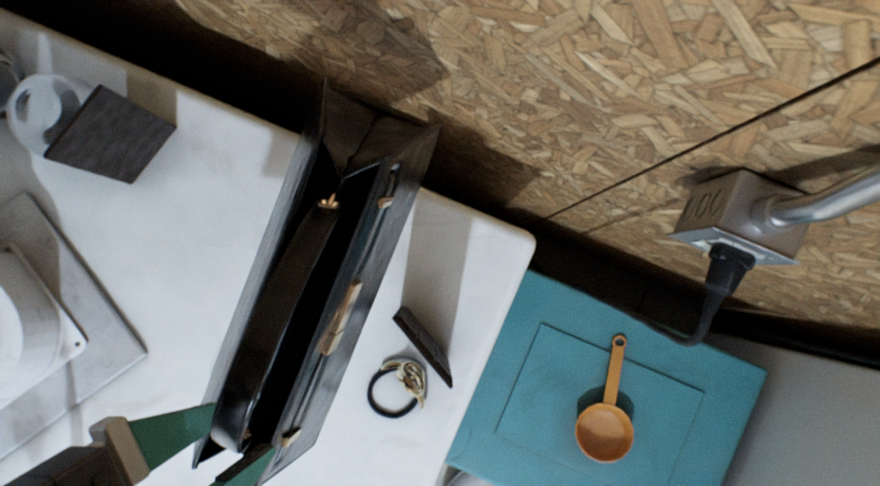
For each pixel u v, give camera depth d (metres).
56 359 0.785
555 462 1.189
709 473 1.187
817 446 1.025
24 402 0.789
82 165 0.690
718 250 0.562
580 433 1.173
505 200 1.289
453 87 0.664
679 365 1.193
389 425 0.795
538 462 1.189
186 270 0.801
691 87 0.435
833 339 1.309
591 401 1.188
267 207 0.803
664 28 0.374
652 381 1.188
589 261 1.648
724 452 1.188
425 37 0.553
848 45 0.319
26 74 0.809
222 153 0.805
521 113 0.654
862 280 0.753
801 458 1.049
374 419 0.795
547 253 1.649
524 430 1.187
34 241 0.794
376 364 0.797
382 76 0.741
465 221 0.801
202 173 0.804
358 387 0.796
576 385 1.189
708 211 0.571
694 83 0.428
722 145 0.516
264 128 0.807
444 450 0.797
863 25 0.299
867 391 0.971
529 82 0.555
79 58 0.809
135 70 0.811
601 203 0.929
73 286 0.792
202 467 0.794
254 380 0.363
